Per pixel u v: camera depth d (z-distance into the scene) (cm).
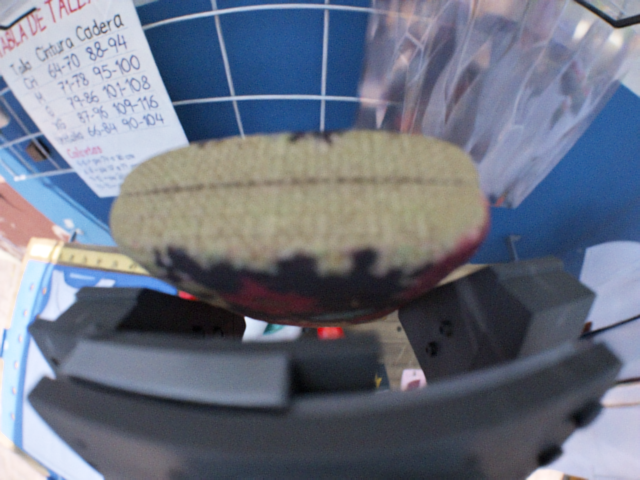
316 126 33.5
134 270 44.2
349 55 24.2
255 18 20.4
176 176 5.2
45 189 43.9
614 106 20.8
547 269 5.5
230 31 21.5
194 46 22.5
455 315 7.8
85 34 12.7
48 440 25.5
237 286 5.2
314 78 27.1
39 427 26.2
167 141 25.5
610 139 25.9
